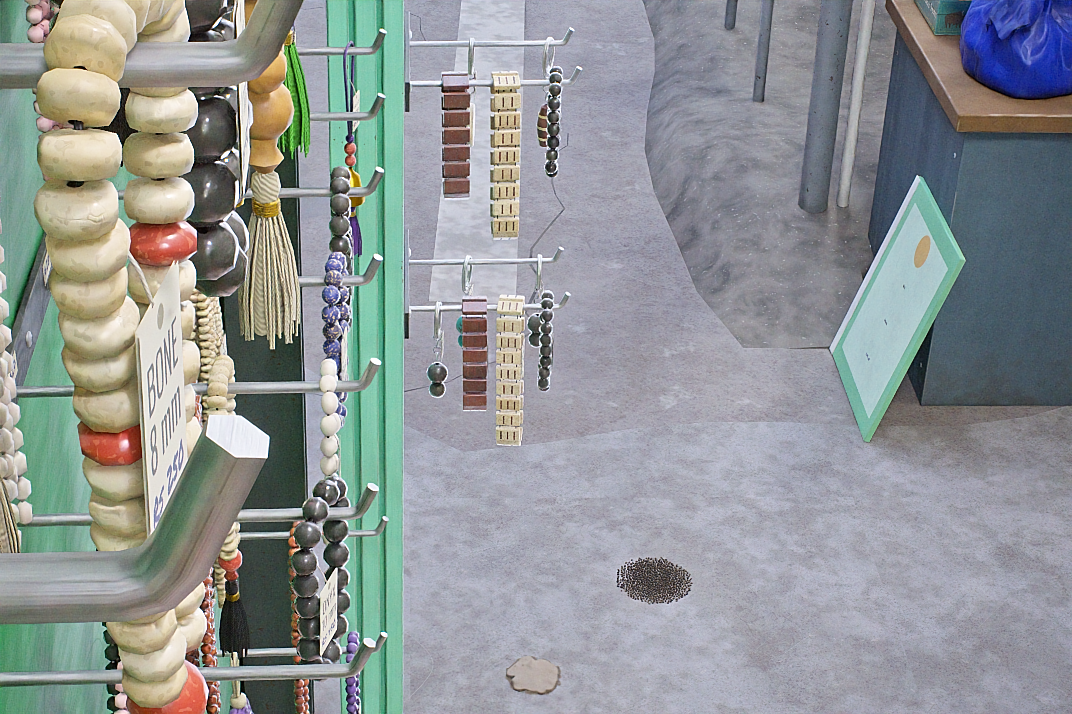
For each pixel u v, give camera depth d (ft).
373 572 4.921
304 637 2.216
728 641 8.619
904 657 8.568
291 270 1.276
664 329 10.934
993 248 9.870
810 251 11.396
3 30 2.406
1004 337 10.148
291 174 5.066
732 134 12.395
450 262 4.862
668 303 11.188
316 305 11.025
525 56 14.228
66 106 0.573
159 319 0.639
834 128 11.401
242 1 0.886
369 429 4.699
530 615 8.725
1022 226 9.814
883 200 11.136
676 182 12.232
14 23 2.475
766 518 9.421
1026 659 8.588
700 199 11.928
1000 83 9.594
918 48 10.134
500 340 4.673
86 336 0.609
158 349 0.640
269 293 1.262
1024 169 9.649
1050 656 8.611
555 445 9.897
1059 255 9.914
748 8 14.388
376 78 4.240
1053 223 9.816
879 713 8.249
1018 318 10.094
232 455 0.373
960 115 9.407
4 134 2.413
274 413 5.440
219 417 0.381
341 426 2.733
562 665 8.440
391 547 4.884
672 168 12.343
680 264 11.594
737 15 14.312
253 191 1.238
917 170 10.402
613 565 9.059
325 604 2.208
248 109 0.971
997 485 9.732
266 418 5.447
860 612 8.827
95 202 0.582
